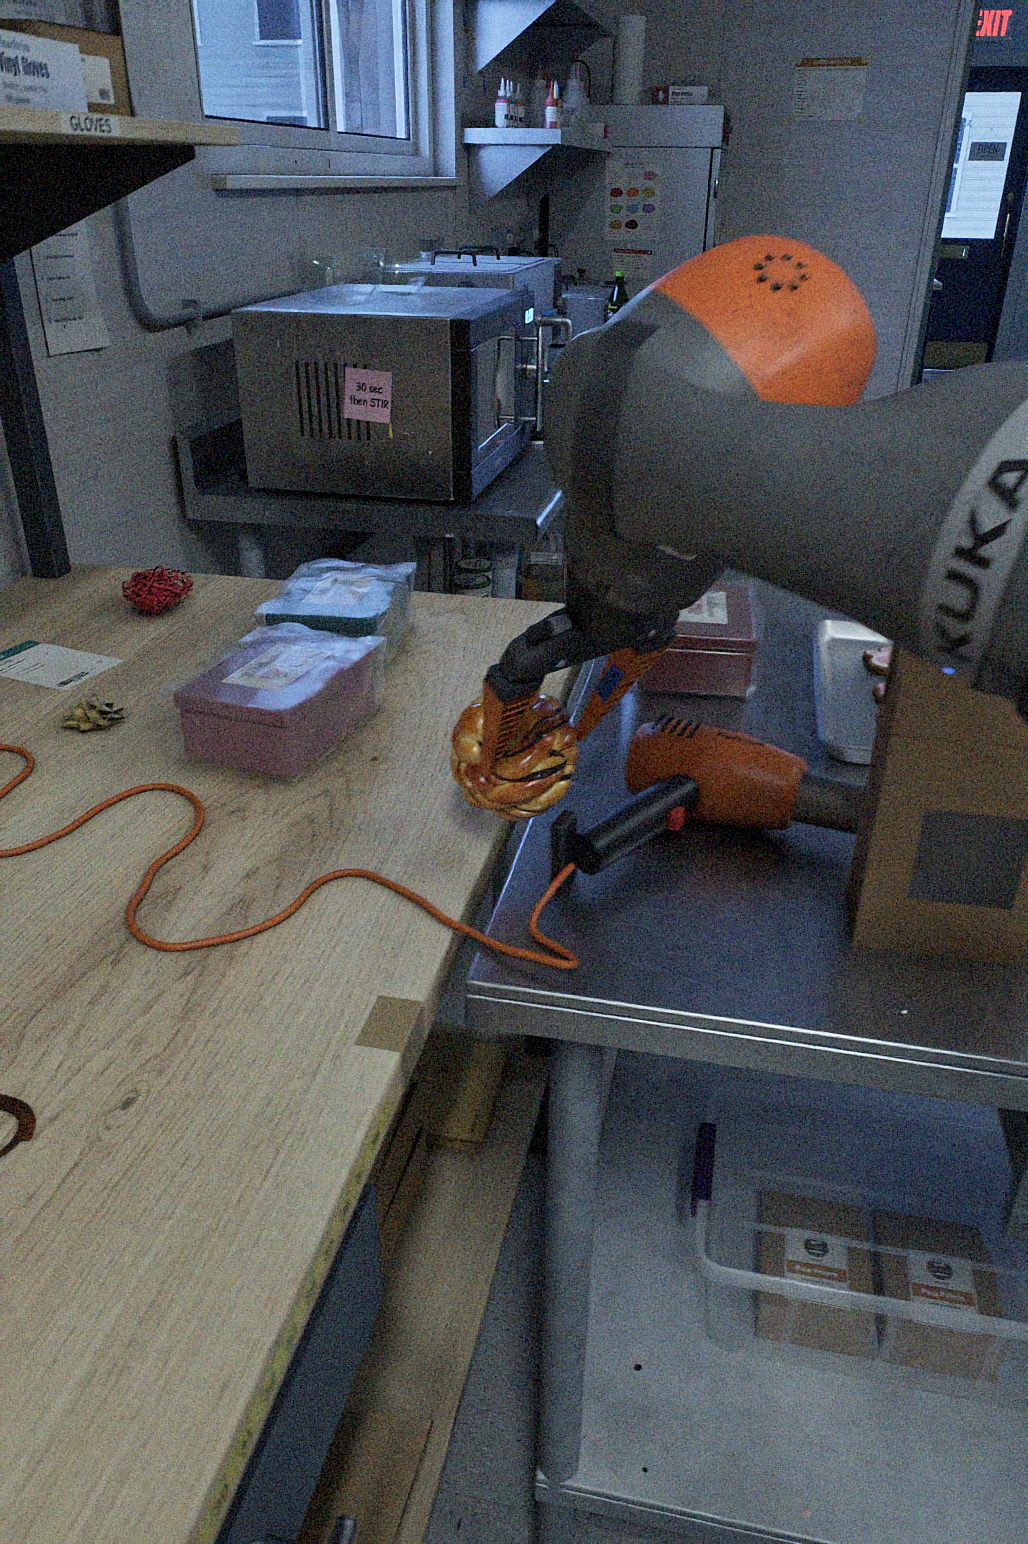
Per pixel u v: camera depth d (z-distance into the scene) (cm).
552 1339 97.5
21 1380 49.3
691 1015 71.5
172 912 80.5
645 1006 72.1
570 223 436.2
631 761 91.3
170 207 176.1
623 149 420.7
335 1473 96.9
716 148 425.9
